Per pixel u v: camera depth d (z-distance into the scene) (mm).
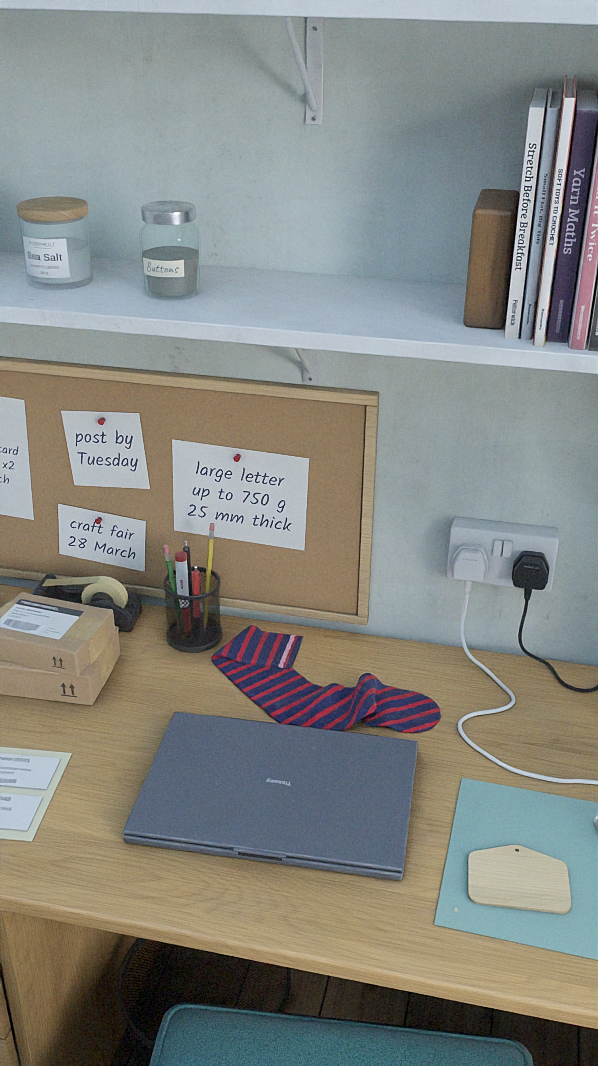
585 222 1060
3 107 1337
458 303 1246
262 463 1486
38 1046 1389
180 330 1185
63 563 1652
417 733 1378
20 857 1188
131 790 1282
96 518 1594
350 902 1138
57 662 1392
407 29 1190
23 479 1591
